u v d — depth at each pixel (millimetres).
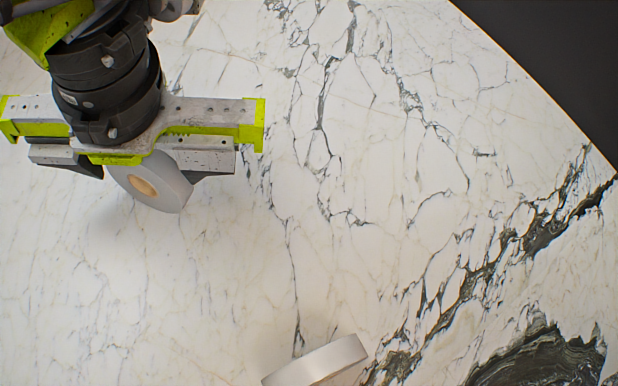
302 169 454
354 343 323
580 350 403
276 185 443
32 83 464
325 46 529
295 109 484
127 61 207
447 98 517
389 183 459
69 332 359
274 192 440
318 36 535
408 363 384
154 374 355
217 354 370
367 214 441
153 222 412
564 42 485
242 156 452
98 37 195
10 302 360
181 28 519
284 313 392
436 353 390
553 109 536
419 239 436
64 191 414
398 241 433
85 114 244
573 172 497
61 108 241
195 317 381
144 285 387
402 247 431
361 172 460
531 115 526
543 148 506
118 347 360
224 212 425
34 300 365
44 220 398
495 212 459
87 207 410
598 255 453
